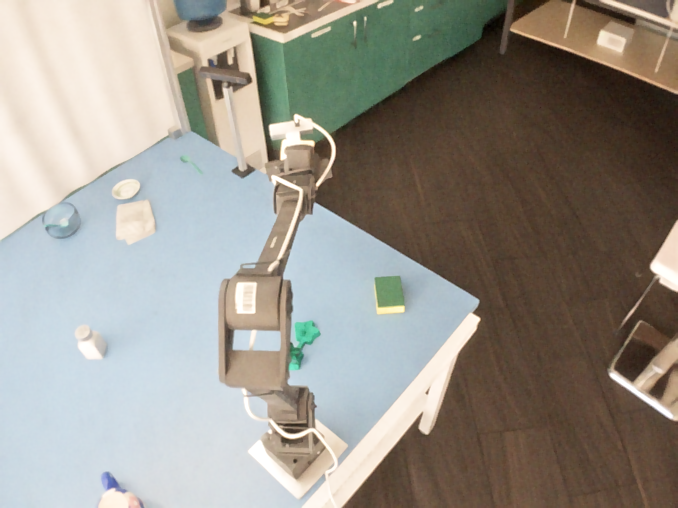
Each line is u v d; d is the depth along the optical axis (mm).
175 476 982
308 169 970
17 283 1347
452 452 1862
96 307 1285
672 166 3074
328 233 1456
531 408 1972
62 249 1437
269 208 1535
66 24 1312
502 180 2965
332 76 2873
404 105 3561
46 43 1299
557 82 3825
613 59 3662
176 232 1473
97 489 956
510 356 2144
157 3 1461
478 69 3954
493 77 3864
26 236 1481
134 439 1036
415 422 1953
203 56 2228
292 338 1214
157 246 1435
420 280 1329
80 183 1635
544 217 2740
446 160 3105
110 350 1193
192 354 1186
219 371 578
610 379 2042
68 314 1270
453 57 4042
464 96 3648
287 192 921
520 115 3469
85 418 1067
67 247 1442
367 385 1124
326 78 2840
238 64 2546
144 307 1284
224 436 1044
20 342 1207
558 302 2336
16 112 1325
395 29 3118
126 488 961
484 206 2808
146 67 1613
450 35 3716
